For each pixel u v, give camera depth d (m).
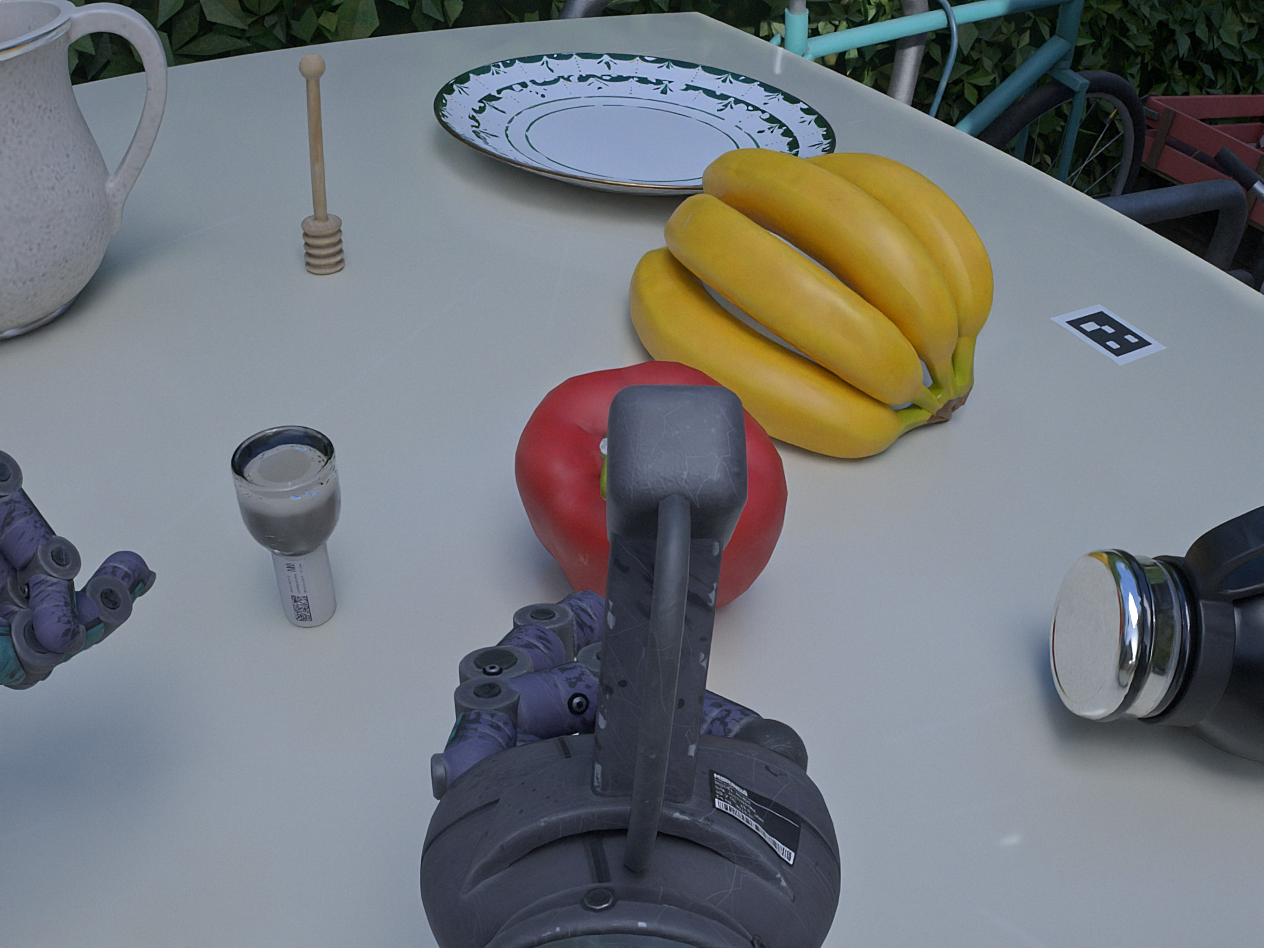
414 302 0.455
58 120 0.367
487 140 0.589
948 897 0.245
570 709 0.152
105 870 0.224
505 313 0.454
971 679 0.307
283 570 0.280
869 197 0.382
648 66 0.718
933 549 0.355
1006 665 0.313
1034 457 0.407
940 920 0.240
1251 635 0.251
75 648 0.183
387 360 0.415
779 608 0.324
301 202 0.532
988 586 0.342
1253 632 0.251
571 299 0.470
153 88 0.390
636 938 0.092
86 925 0.211
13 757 0.244
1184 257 0.612
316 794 0.251
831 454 0.385
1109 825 0.265
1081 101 1.478
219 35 1.249
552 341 0.439
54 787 0.239
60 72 0.363
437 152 0.604
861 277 0.378
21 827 0.228
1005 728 0.292
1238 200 1.403
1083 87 1.457
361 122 0.638
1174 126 2.293
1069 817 0.267
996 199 0.643
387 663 0.289
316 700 0.275
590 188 0.577
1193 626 0.254
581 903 0.096
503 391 0.405
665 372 0.297
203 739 0.260
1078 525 0.374
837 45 1.185
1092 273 0.567
